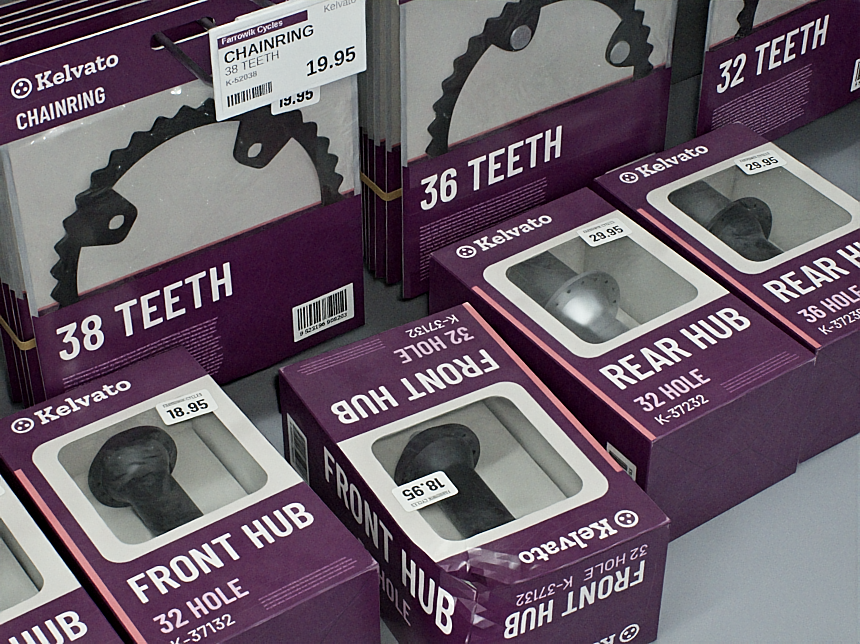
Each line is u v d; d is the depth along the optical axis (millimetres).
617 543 762
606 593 778
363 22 700
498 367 851
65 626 726
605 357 856
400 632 812
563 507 778
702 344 863
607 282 928
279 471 796
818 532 874
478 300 895
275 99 695
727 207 962
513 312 883
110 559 754
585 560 756
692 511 865
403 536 768
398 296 1019
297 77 695
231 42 668
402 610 799
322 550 758
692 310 884
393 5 860
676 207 991
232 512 776
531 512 847
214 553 757
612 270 976
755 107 1039
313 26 686
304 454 856
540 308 885
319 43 692
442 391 837
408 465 828
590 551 757
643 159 987
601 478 792
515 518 802
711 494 867
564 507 778
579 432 815
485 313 894
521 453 878
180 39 790
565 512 775
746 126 1013
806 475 905
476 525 797
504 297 892
